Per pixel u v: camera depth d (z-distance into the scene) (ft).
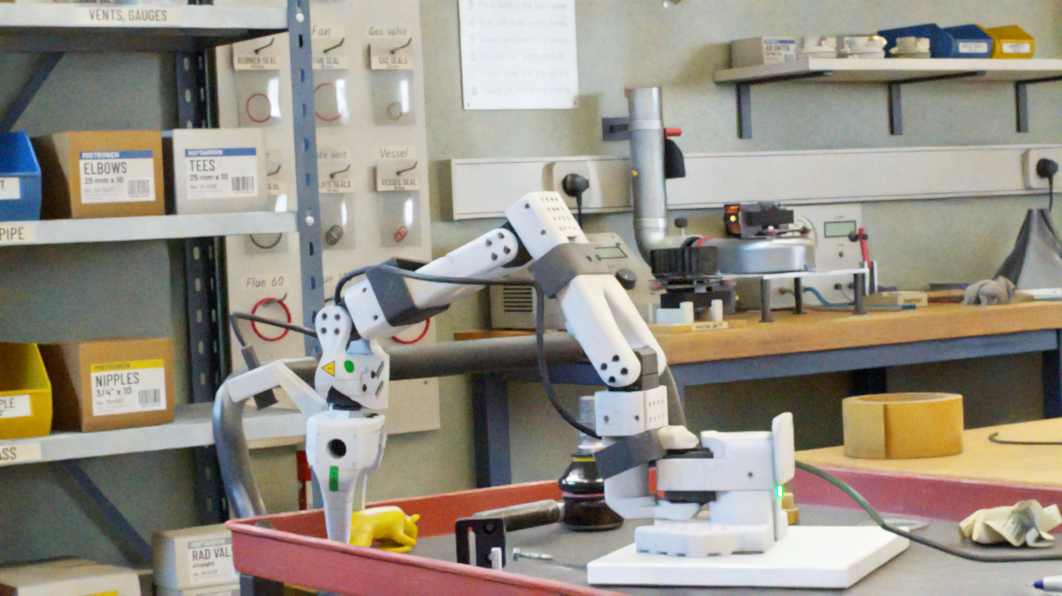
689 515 4.818
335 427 5.049
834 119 14.164
